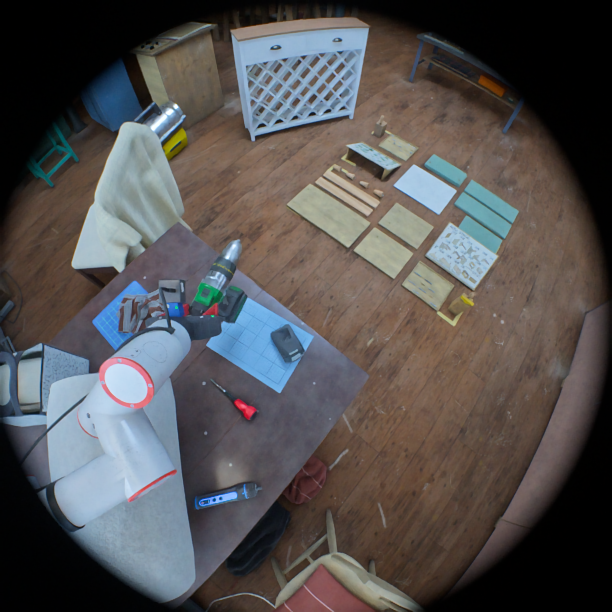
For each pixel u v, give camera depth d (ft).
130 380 1.130
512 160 7.648
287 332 2.973
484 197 6.936
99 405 1.214
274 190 6.891
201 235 6.391
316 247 6.315
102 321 3.100
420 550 4.258
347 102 7.782
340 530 4.393
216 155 7.334
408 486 4.643
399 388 5.247
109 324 3.089
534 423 5.000
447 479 4.675
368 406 5.126
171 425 2.231
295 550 4.274
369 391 5.221
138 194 3.894
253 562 3.871
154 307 3.041
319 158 7.321
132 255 3.707
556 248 6.513
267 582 4.076
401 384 5.273
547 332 5.682
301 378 2.923
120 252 3.457
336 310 5.784
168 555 1.695
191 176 7.051
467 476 4.686
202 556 2.319
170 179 4.787
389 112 8.181
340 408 2.824
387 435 4.949
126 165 3.517
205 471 2.594
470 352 5.507
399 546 4.291
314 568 3.038
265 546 3.923
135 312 2.987
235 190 6.878
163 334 1.361
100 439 1.205
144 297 3.086
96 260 4.374
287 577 4.113
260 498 2.521
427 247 6.371
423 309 5.823
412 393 5.216
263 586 4.049
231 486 2.553
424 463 4.778
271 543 3.952
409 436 4.943
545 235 6.646
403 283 6.007
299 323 3.136
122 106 7.092
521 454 4.798
